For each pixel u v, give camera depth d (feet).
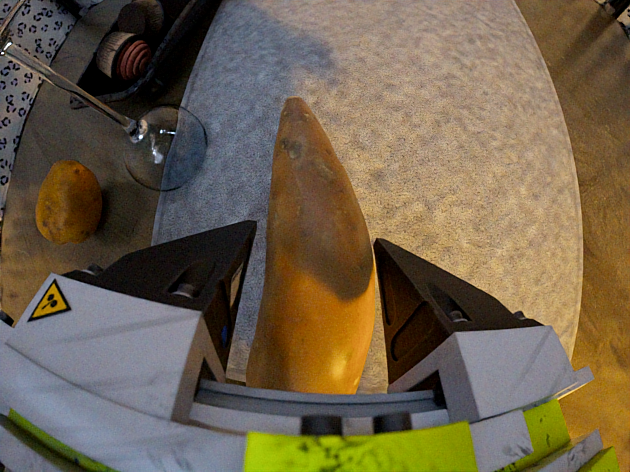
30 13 0.594
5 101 0.732
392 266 0.290
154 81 0.608
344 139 0.604
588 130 0.518
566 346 0.470
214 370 0.176
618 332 0.439
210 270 0.204
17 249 0.805
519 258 0.521
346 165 0.597
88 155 0.748
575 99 0.531
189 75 0.709
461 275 0.540
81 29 0.957
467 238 0.545
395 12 0.627
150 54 0.679
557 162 0.522
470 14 0.595
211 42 0.700
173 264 0.192
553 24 0.558
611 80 0.500
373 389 0.539
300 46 0.650
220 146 0.645
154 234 0.649
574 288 0.484
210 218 0.629
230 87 0.663
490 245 0.536
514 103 0.553
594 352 0.454
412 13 0.620
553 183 0.520
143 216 0.674
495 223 0.538
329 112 0.616
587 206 0.506
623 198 0.477
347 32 0.637
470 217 0.548
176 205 0.646
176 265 0.192
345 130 0.606
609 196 0.490
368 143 0.596
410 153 0.581
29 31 0.680
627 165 0.477
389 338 0.262
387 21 0.626
